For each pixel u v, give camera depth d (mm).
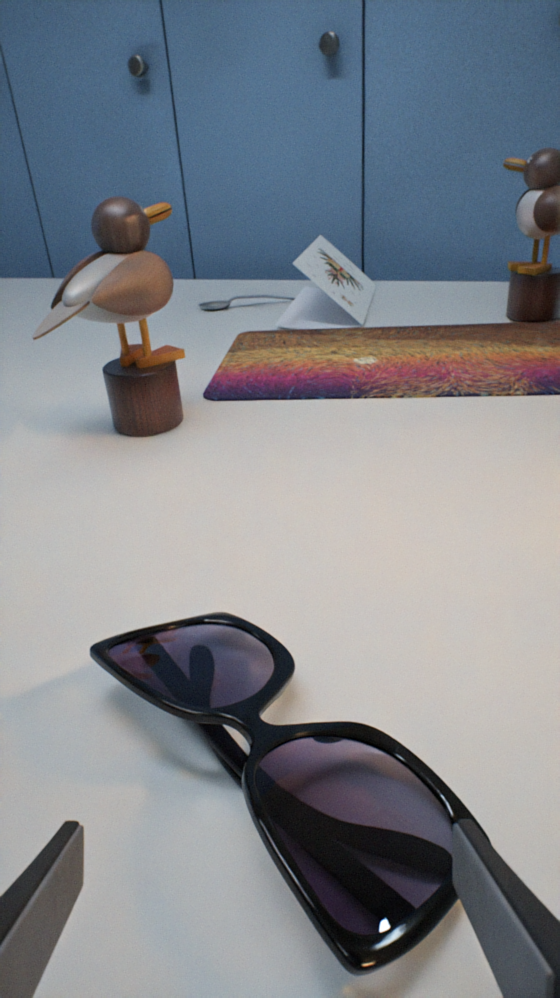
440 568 319
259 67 926
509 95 844
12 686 267
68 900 133
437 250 966
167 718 248
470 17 818
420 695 250
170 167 1040
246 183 1012
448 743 230
